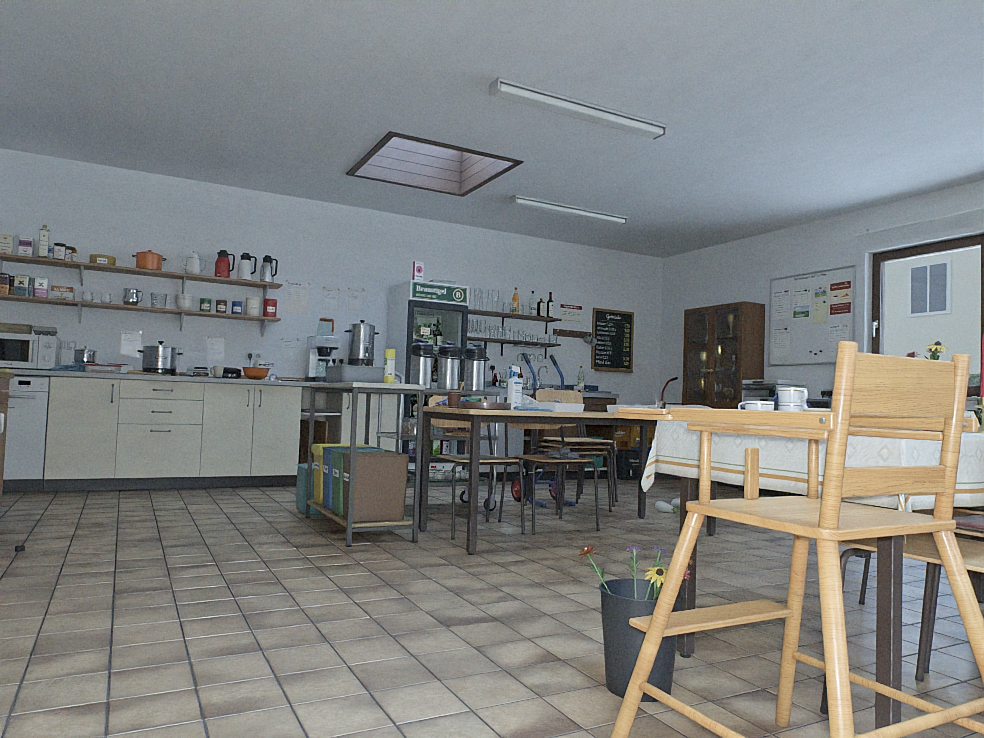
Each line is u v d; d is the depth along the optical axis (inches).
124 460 210.49
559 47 143.84
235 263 248.41
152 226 236.17
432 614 99.83
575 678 78.25
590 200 250.01
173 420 217.04
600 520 187.44
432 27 137.84
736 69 150.49
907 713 72.04
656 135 181.56
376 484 148.05
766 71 150.91
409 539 152.90
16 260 214.37
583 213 259.47
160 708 67.25
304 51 149.23
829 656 43.34
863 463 63.74
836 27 132.82
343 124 188.36
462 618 98.48
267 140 202.17
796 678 80.51
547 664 82.17
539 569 129.48
